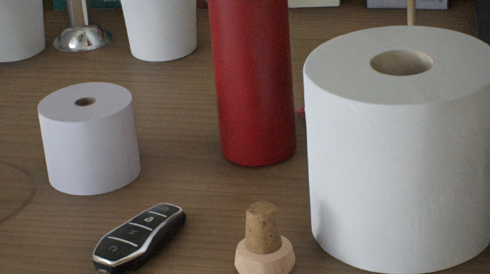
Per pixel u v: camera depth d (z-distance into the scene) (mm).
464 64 737
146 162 899
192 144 920
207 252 785
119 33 1126
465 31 1073
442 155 710
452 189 724
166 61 1061
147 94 1004
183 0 1042
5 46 1078
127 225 793
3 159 920
